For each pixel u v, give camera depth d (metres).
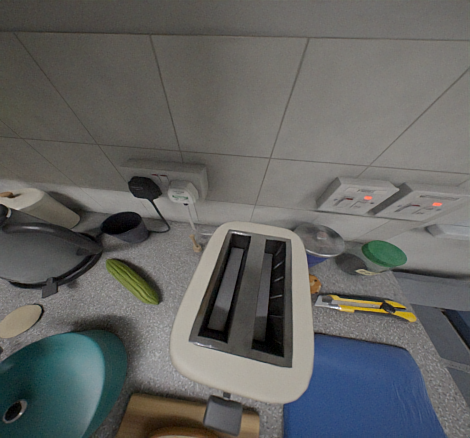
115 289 0.361
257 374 0.150
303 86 0.177
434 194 0.248
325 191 0.307
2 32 0.172
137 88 0.201
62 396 0.204
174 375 0.266
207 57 0.167
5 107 0.249
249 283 0.210
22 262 0.288
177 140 0.258
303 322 0.181
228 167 0.292
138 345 0.292
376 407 0.243
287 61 0.162
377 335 0.311
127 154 0.298
